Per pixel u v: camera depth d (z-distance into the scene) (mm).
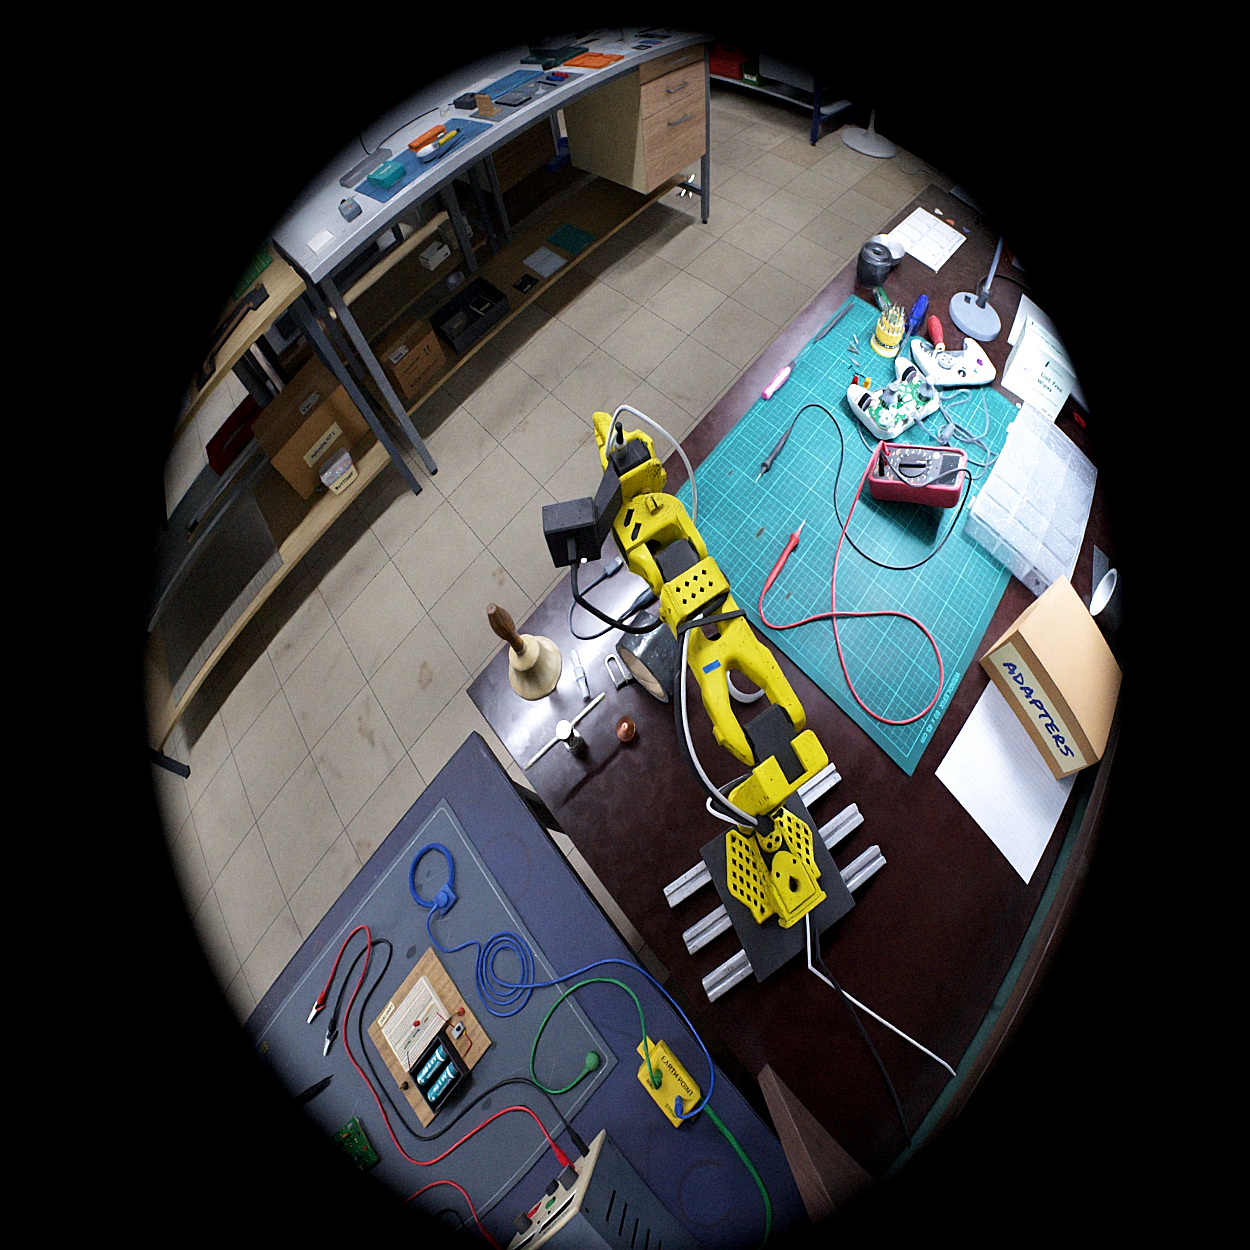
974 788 524
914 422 690
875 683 581
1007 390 719
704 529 688
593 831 567
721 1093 457
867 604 618
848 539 652
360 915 561
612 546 701
